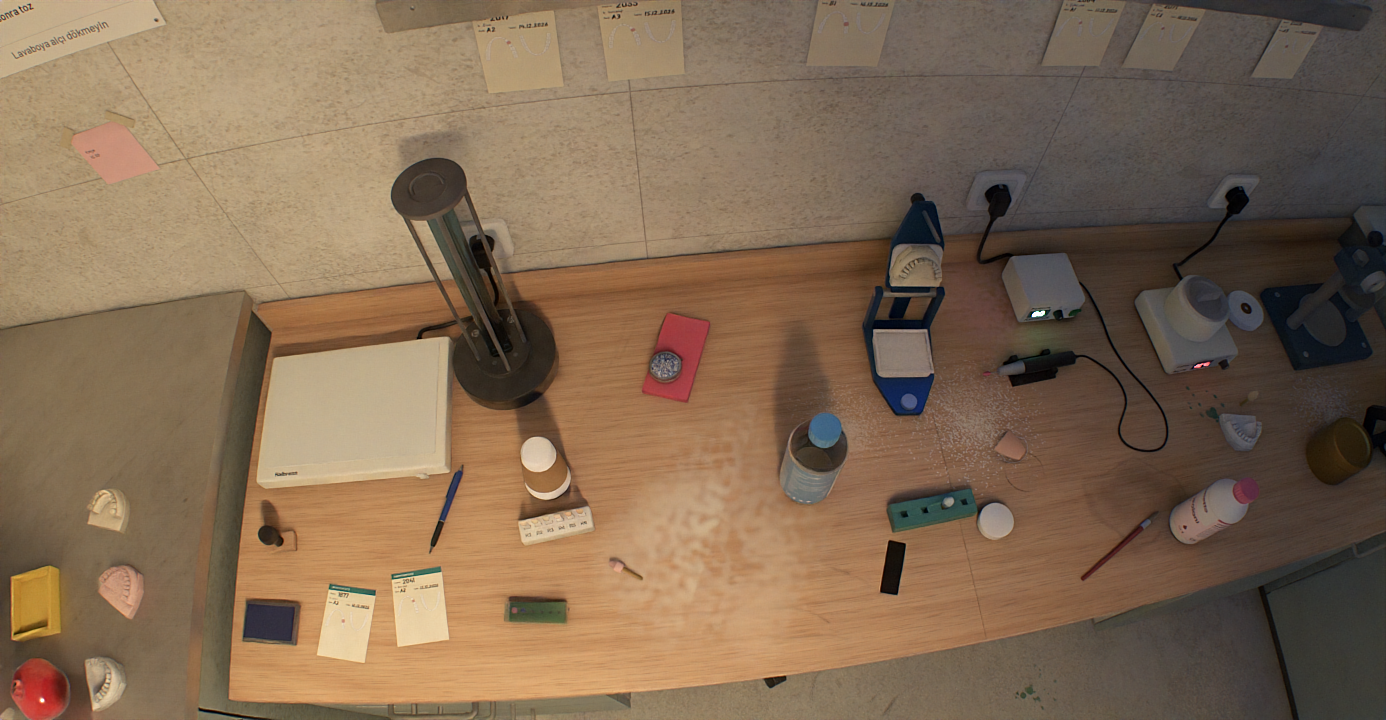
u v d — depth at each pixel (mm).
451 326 1189
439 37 774
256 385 1147
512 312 1046
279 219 985
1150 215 1219
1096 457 1079
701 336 1168
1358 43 857
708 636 958
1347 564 1336
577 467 1074
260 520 1020
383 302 1164
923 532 1027
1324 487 1042
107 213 900
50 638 812
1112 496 1048
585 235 1118
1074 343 1179
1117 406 1122
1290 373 1152
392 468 1031
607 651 946
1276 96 962
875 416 1115
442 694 911
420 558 1002
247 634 924
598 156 977
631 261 1178
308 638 938
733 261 1186
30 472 937
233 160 871
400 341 1175
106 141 789
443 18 738
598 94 884
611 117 920
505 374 1097
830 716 1616
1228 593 1523
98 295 1052
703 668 937
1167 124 1013
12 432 970
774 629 962
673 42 824
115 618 837
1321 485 1045
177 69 729
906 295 1095
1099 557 1002
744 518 1038
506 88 850
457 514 1036
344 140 881
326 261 1083
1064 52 877
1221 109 986
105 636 823
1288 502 1032
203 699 852
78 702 773
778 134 980
